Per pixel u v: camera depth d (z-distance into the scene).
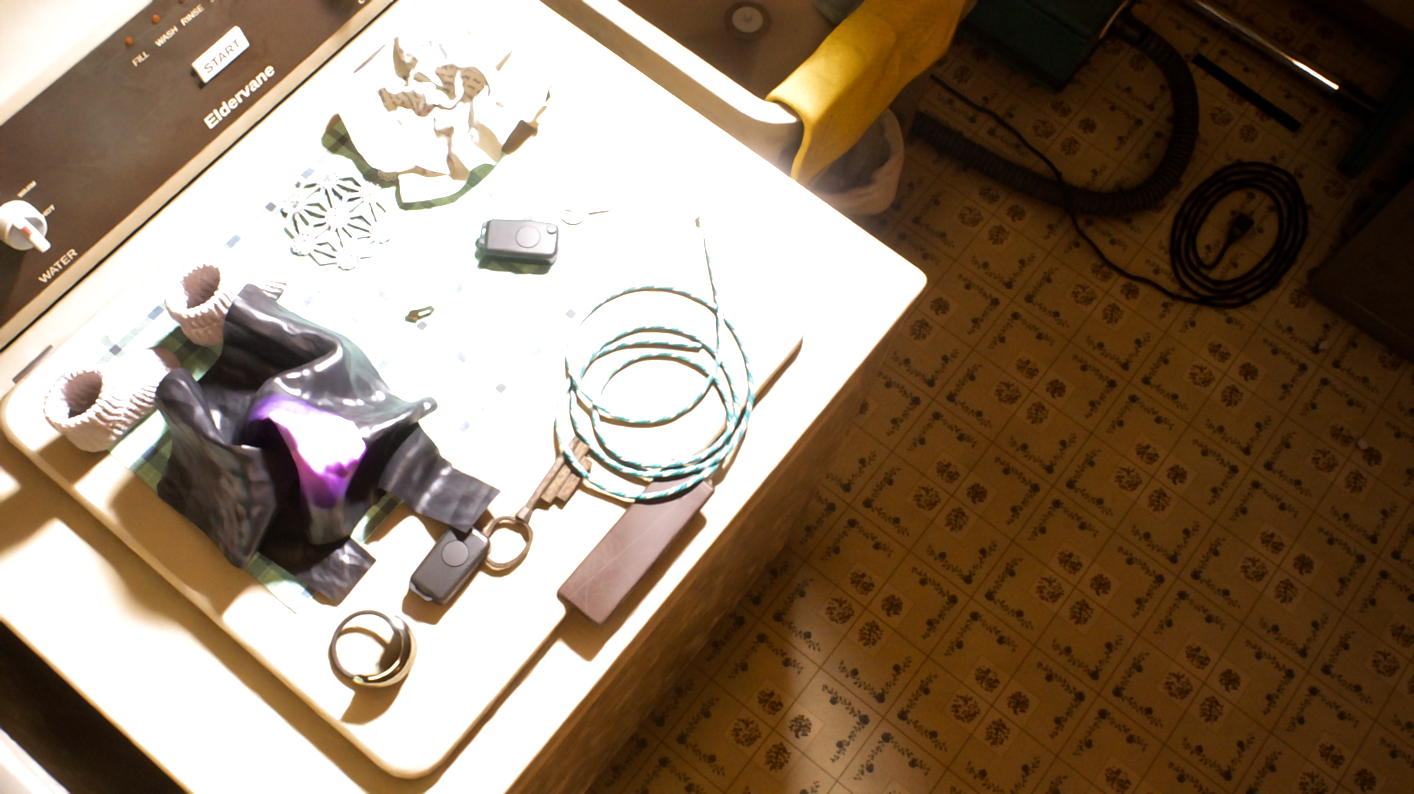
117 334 1.019
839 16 1.645
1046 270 2.139
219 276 1.013
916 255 2.138
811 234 1.105
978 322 2.099
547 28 1.168
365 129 1.077
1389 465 2.042
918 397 2.046
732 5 1.660
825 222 1.110
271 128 1.117
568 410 1.015
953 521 1.975
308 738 0.935
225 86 1.073
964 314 2.103
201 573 0.955
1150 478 2.015
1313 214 2.203
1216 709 1.890
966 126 2.234
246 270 1.001
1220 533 1.988
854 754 1.842
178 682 0.945
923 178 2.192
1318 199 2.214
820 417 1.065
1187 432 2.046
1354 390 2.087
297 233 1.059
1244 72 2.303
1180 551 1.975
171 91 1.035
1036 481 2.005
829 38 1.262
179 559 0.958
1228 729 1.880
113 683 0.943
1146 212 2.189
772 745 1.841
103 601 0.964
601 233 1.072
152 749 0.928
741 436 1.017
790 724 1.853
